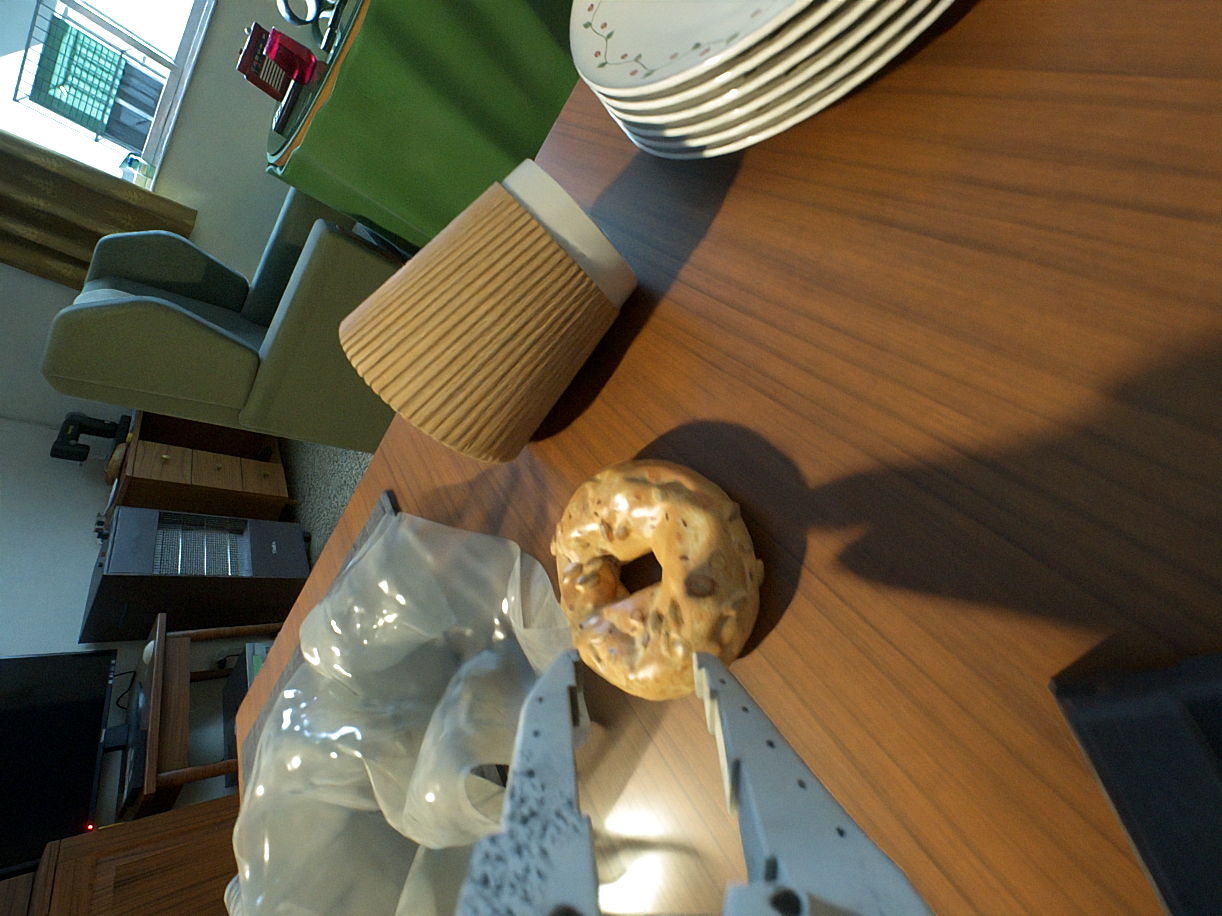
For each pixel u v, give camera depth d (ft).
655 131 0.652
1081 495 0.380
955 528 0.430
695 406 0.642
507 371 0.630
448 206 4.515
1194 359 0.355
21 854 3.971
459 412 0.626
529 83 4.047
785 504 0.535
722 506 0.508
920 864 0.395
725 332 0.636
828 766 0.454
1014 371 0.426
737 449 0.588
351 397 5.092
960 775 0.391
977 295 0.457
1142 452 0.363
